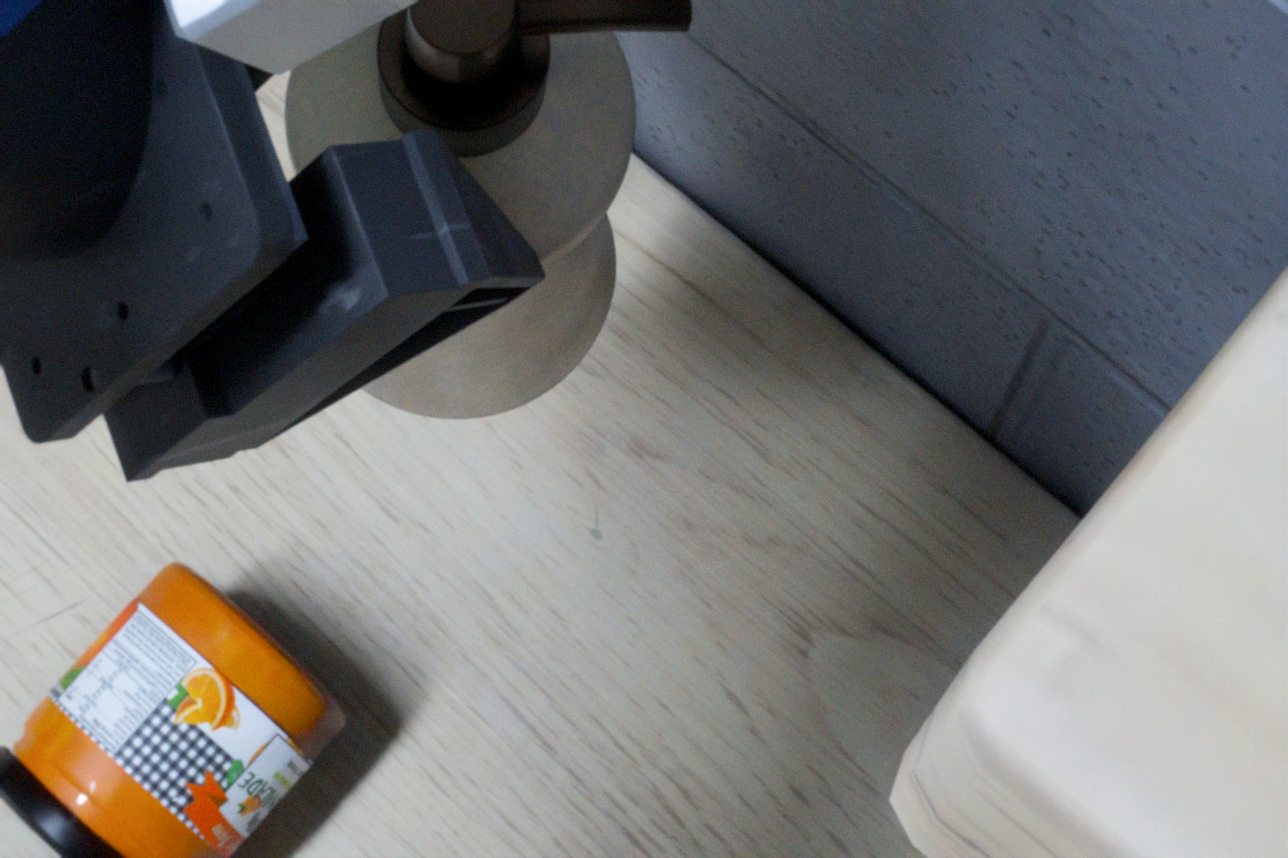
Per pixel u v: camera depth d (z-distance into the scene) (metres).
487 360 0.542
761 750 0.688
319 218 0.364
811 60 0.591
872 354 0.720
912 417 0.715
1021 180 0.558
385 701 0.692
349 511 0.707
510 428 0.713
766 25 0.593
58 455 0.711
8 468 0.710
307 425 0.713
